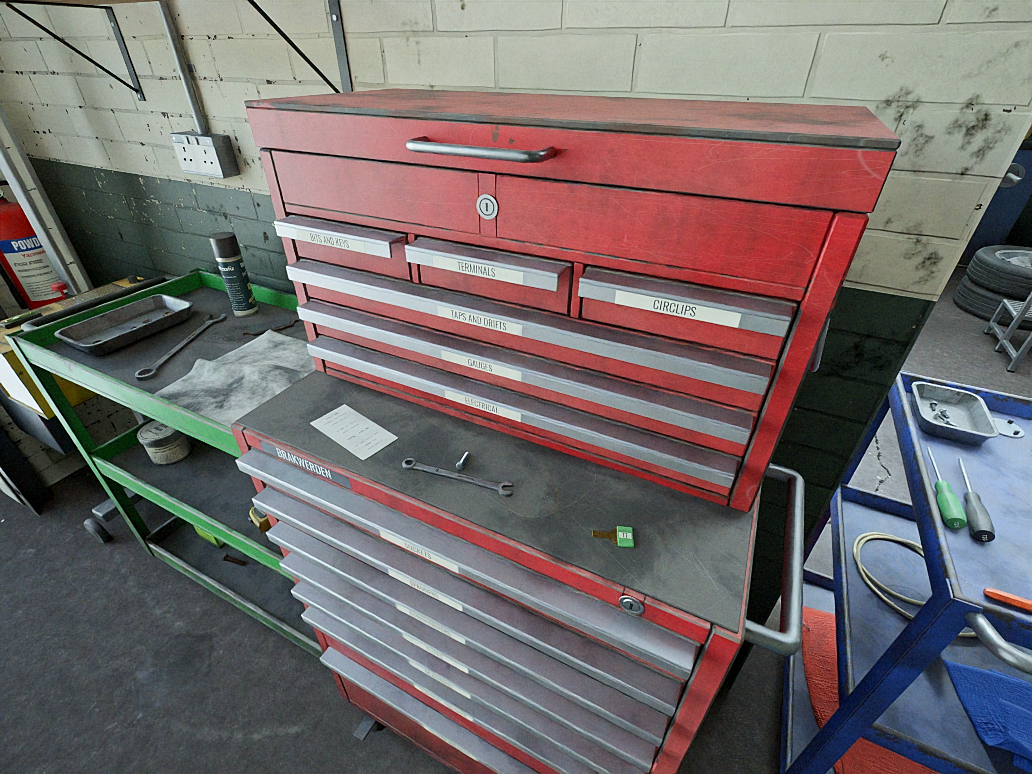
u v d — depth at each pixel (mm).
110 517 1658
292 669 1337
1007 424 954
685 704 523
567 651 534
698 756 1175
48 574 1577
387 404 722
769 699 1279
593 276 473
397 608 674
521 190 481
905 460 864
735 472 531
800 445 864
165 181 1304
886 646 931
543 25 718
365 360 687
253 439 676
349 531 667
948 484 796
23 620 1449
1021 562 699
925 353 2764
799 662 1230
